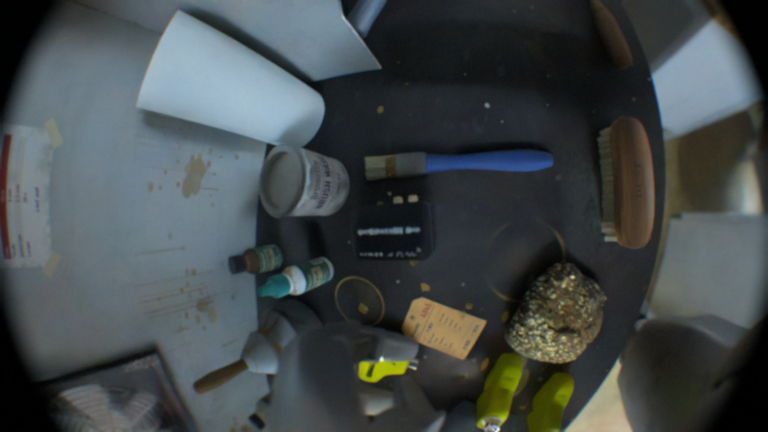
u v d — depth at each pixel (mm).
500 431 162
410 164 210
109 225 106
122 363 85
